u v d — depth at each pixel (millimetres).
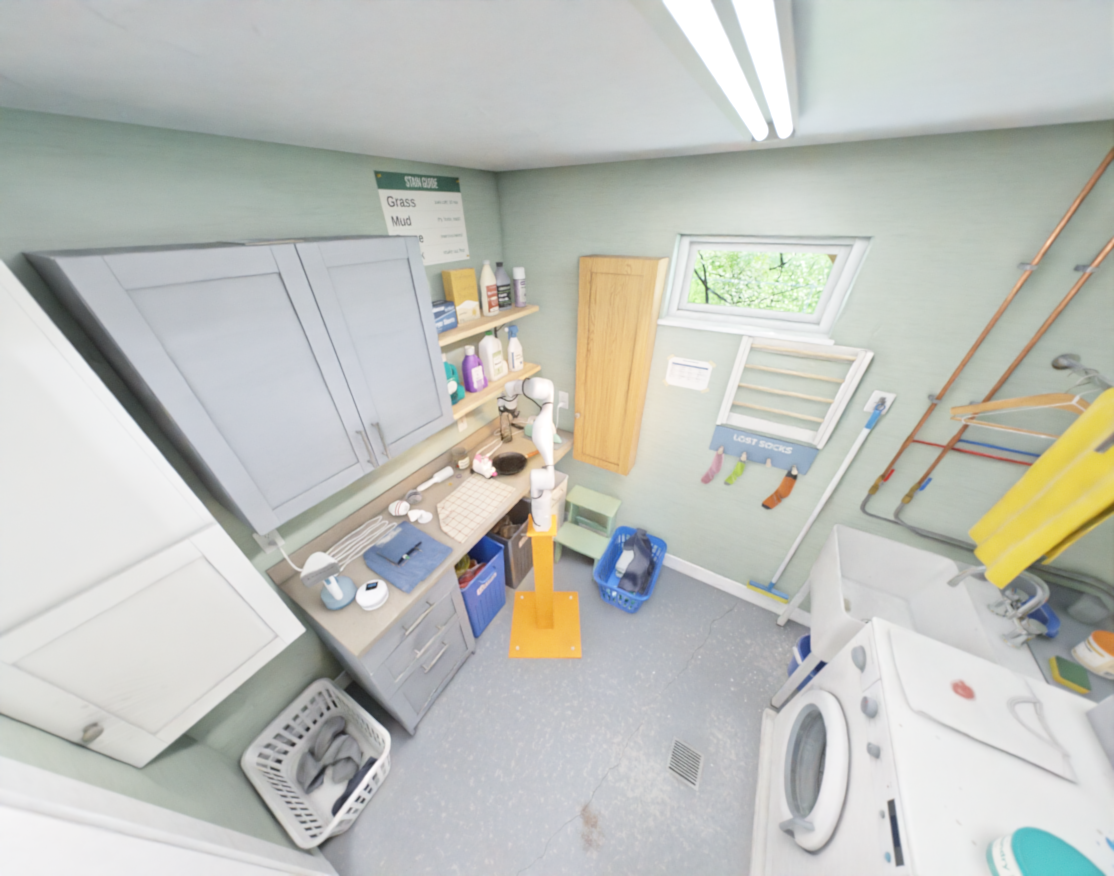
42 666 705
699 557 2376
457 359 1935
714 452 1932
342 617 1306
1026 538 1023
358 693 1901
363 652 1217
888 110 793
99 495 711
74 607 714
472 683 1935
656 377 1889
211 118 786
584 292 1713
